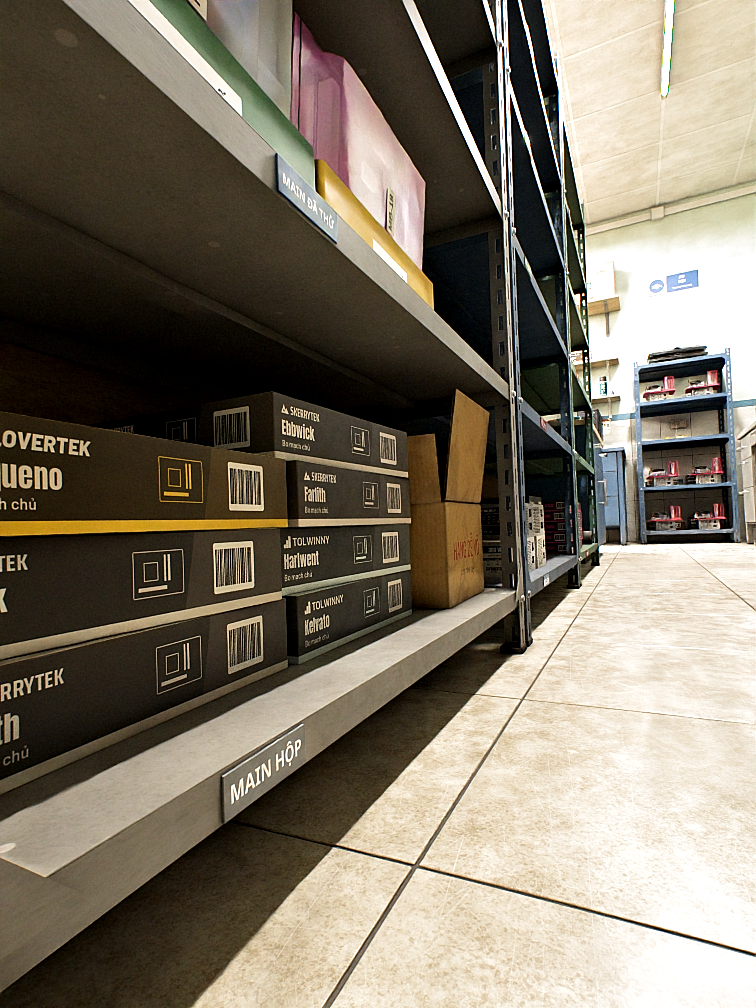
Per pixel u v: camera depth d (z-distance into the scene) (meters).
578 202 2.763
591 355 5.402
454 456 0.858
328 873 0.398
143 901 0.378
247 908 0.366
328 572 0.597
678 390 5.287
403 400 1.096
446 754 0.591
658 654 0.989
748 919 0.344
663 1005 0.286
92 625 0.340
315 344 0.769
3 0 0.272
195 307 0.600
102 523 0.341
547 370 2.217
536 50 1.878
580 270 2.741
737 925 0.339
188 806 0.282
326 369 0.848
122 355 0.787
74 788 0.289
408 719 0.700
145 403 0.850
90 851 0.233
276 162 0.377
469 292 1.440
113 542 0.355
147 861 0.258
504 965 0.312
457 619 0.741
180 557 0.401
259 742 0.338
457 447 0.868
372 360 0.853
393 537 0.739
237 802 0.311
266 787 0.335
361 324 0.700
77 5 0.248
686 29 3.487
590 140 4.420
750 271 5.063
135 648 0.361
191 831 0.283
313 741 0.387
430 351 0.819
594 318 5.611
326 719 0.404
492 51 1.091
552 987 0.298
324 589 0.576
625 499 5.410
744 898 0.362
